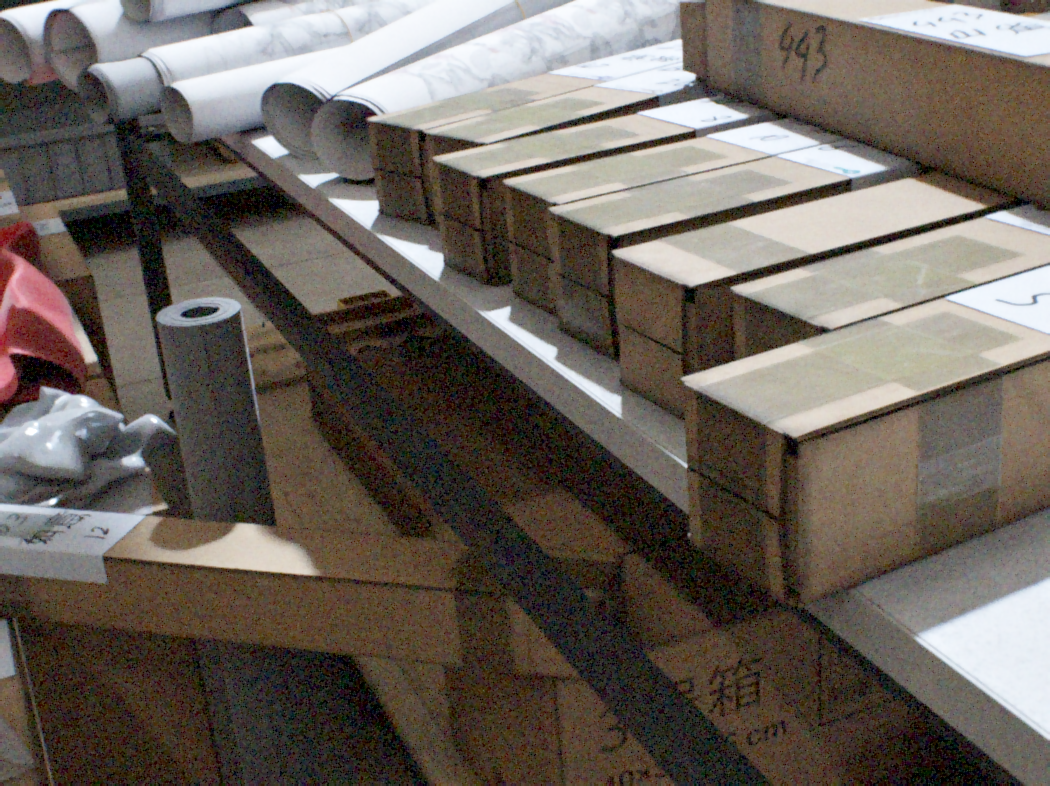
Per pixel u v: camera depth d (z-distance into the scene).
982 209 0.783
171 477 2.549
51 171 3.772
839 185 0.859
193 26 1.809
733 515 0.586
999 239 0.731
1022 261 0.698
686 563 1.310
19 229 2.138
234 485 1.349
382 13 1.742
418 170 1.096
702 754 0.841
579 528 1.386
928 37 0.839
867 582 0.584
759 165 0.902
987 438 0.593
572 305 0.851
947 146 0.839
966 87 0.810
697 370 0.724
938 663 0.535
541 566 1.056
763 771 1.286
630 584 1.284
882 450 0.565
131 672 1.519
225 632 1.245
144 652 1.518
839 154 0.908
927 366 0.589
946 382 0.573
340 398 1.448
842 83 0.934
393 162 1.116
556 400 0.832
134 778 1.561
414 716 1.557
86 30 1.822
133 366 3.076
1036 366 0.595
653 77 1.181
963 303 0.650
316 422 2.271
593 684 0.956
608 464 1.888
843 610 0.589
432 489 1.210
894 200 0.808
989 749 0.517
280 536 1.258
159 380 2.988
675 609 1.240
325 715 1.851
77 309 2.261
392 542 1.232
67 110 4.057
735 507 0.583
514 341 0.874
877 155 0.898
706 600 1.249
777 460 0.550
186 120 1.474
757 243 0.757
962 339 0.613
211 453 1.331
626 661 0.935
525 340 0.867
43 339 1.815
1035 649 0.532
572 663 0.985
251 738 1.454
